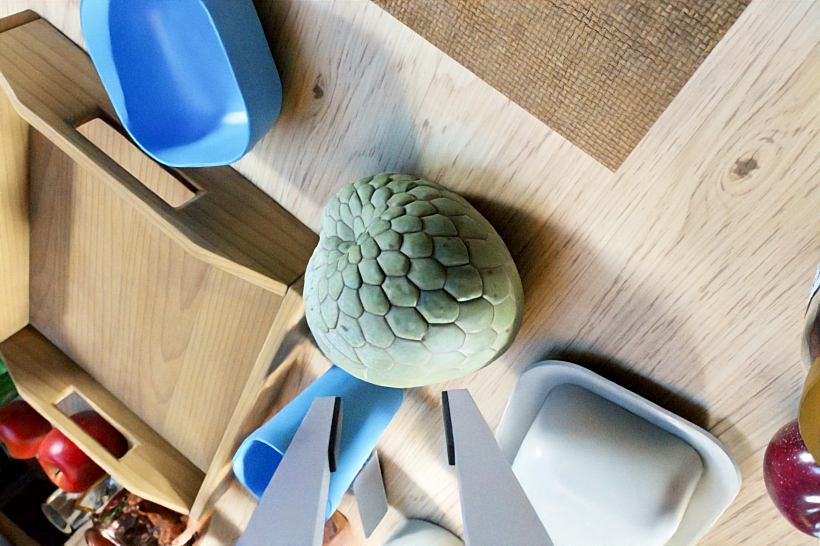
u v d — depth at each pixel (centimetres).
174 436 69.3
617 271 35.6
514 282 34.5
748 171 29.9
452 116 35.8
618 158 32.4
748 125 28.9
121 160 50.3
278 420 43.0
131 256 56.2
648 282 35.0
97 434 75.3
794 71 27.1
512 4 31.0
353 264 32.5
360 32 36.0
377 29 35.4
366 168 40.4
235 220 43.6
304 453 22.1
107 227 55.8
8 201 57.6
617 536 36.2
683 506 36.3
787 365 33.5
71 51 47.0
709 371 35.9
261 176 45.2
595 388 39.2
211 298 53.6
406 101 36.7
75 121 44.1
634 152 31.9
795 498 31.6
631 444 37.5
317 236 45.1
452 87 34.9
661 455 37.2
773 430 35.8
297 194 44.4
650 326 36.3
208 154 40.8
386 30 35.1
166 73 42.8
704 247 32.6
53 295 66.7
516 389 41.1
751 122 28.8
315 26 37.2
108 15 40.0
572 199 34.8
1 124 51.4
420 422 50.0
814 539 38.0
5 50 45.1
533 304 39.4
